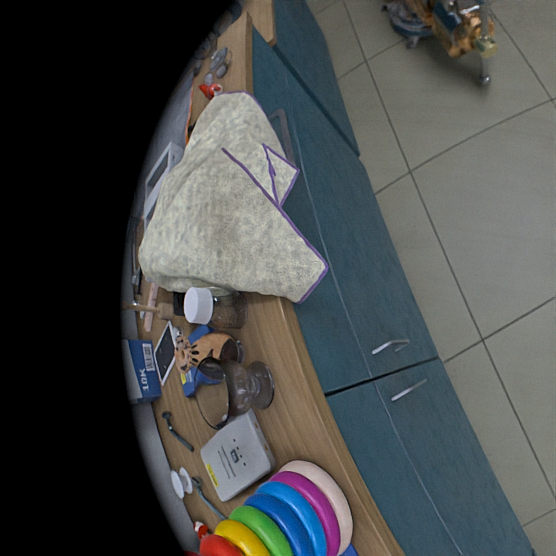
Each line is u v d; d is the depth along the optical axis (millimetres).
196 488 294
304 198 494
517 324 1196
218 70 320
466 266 1206
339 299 505
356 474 327
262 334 315
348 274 589
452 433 827
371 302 660
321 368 367
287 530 207
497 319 1196
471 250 1208
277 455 309
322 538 239
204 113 306
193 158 286
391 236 1213
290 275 320
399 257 1209
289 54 596
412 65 1251
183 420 309
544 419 1179
